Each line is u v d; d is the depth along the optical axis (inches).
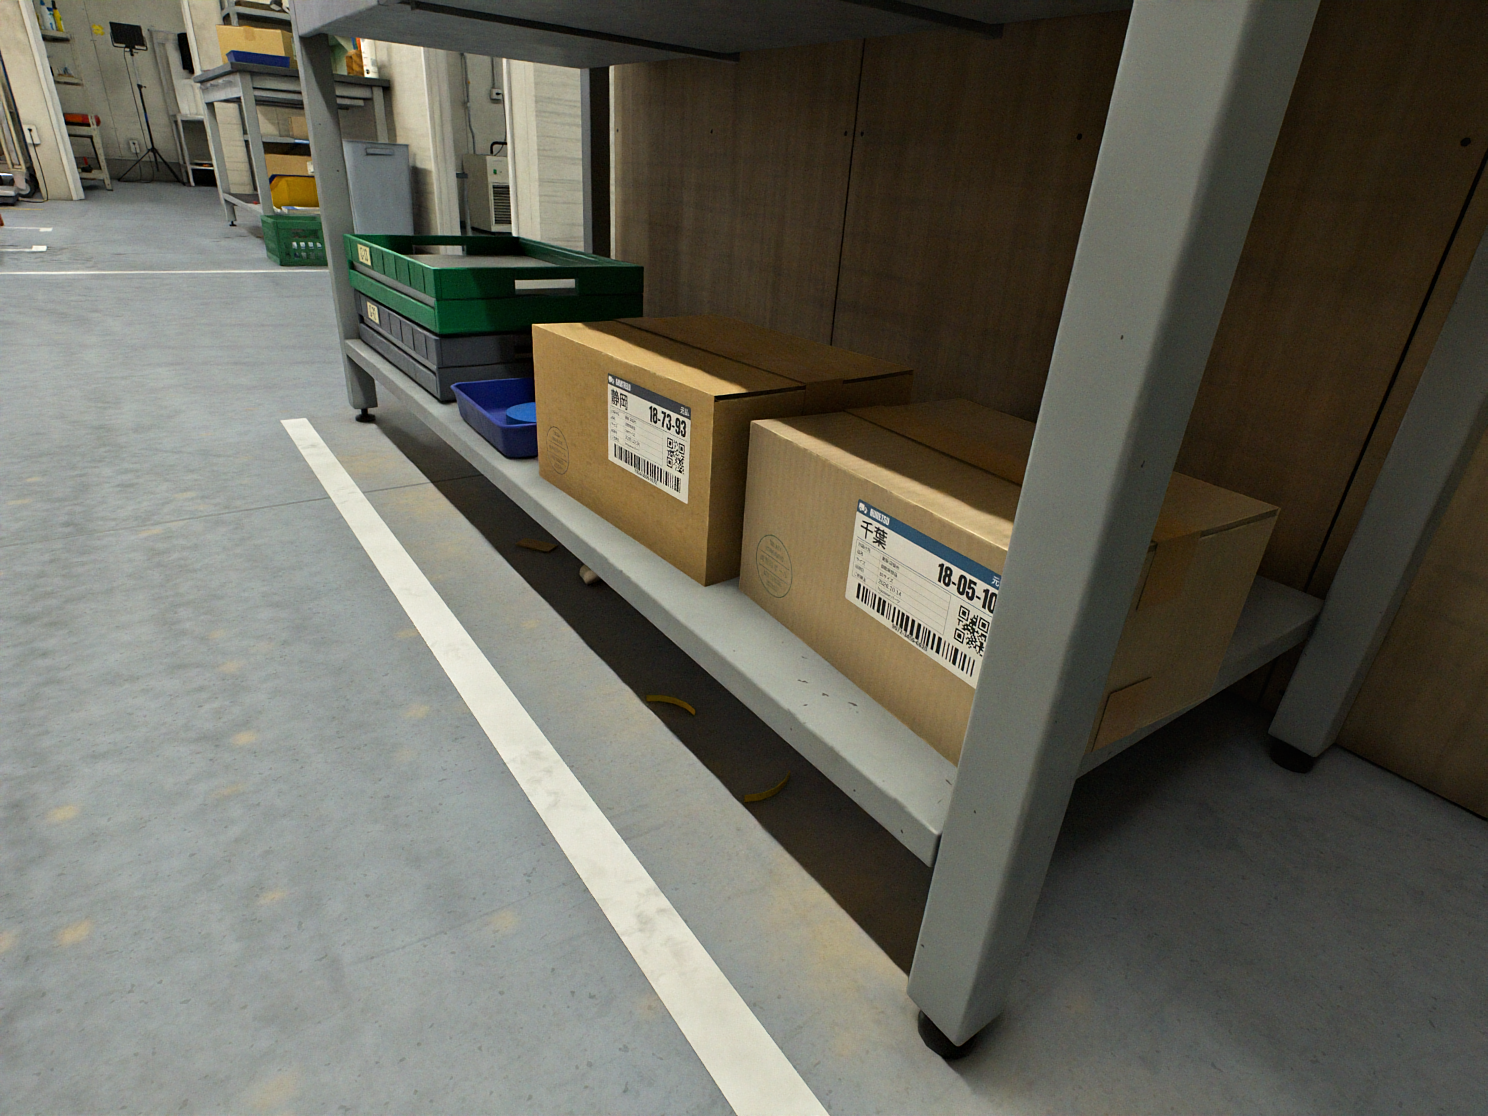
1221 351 36.81
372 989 22.92
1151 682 23.81
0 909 24.45
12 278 120.64
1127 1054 22.67
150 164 363.54
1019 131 42.55
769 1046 22.17
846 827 29.88
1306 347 34.09
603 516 36.33
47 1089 19.99
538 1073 21.13
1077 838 30.16
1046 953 25.50
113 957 23.28
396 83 160.84
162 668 35.91
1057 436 15.06
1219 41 11.62
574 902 26.06
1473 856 30.69
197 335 94.97
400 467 60.34
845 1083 21.42
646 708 35.61
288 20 252.37
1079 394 14.52
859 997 23.70
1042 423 15.26
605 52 55.96
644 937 25.03
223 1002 22.29
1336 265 32.66
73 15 331.77
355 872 26.56
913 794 21.32
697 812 30.07
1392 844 30.99
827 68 52.42
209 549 46.45
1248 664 29.66
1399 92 30.00
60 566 43.53
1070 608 15.60
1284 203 33.66
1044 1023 23.35
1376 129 30.76
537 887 26.50
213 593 42.04
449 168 153.30
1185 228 12.52
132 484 54.15
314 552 46.98
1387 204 30.96
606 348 33.78
